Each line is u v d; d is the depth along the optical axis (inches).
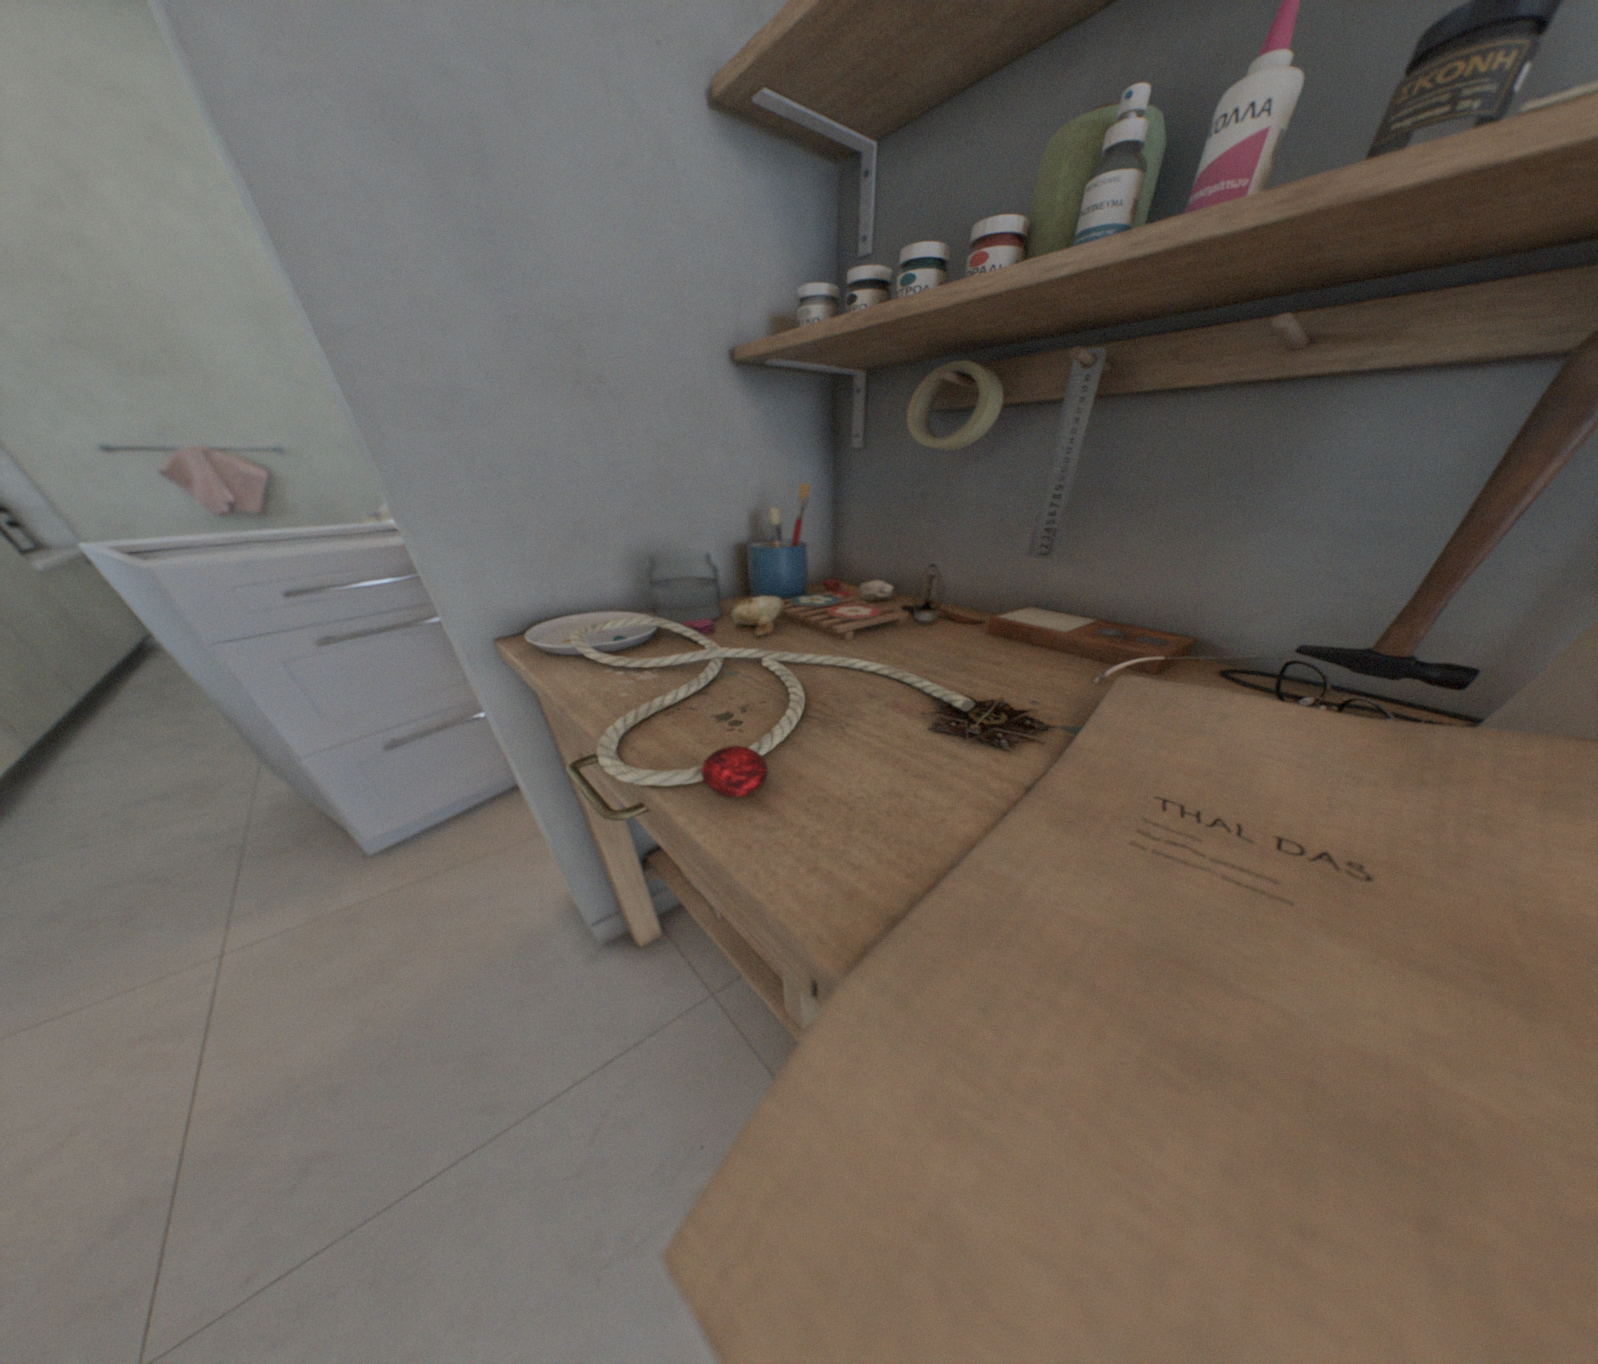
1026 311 15.78
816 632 22.79
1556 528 12.69
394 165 15.14
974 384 20.86
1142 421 18.05
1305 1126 5.57
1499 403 12.60
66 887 40.82
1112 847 9.70
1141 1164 5.27
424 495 19.00
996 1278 4.87
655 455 23.37
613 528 23.69
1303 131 13.17
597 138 17.51
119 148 72.27
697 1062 28.57
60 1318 20.08
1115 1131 5.53
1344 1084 5.96
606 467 22.34
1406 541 14.59
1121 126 12.65
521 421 19.78
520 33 15.47
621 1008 31.45
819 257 23.83
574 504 22.23
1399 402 13.72
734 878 9.33
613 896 34.62
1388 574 15.10
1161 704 13.34
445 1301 20.44
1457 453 13.35
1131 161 12.85
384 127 14.73
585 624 23.54
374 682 37.77
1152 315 16.29
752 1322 5.40
